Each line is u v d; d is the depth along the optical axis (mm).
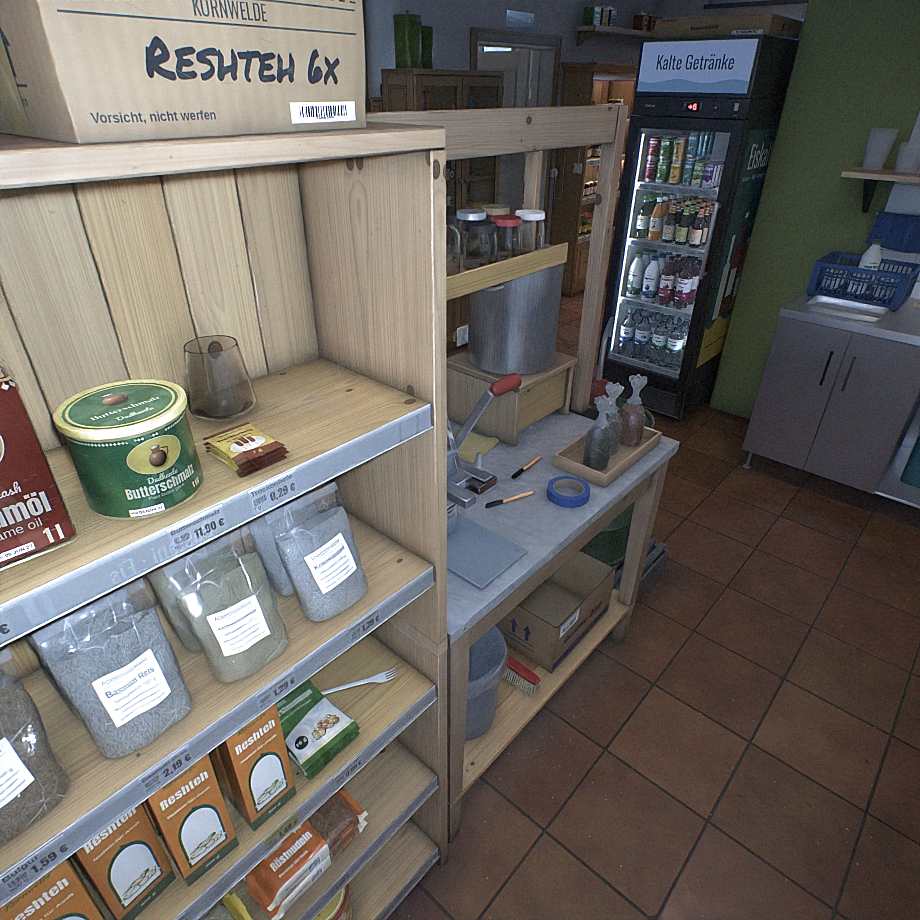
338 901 1368
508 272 1302
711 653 2275
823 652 2284
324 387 966
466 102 4007
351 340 995
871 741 1975
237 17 549
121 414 643
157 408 656
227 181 846
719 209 3135
